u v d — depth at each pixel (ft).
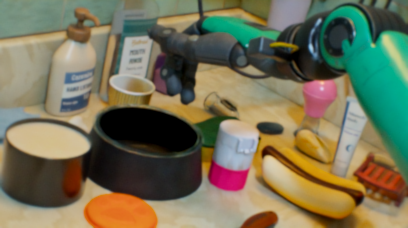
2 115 3.752
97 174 3.526
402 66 2.753
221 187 3.696
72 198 3.342
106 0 4.152
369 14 2.836
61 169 3.241
